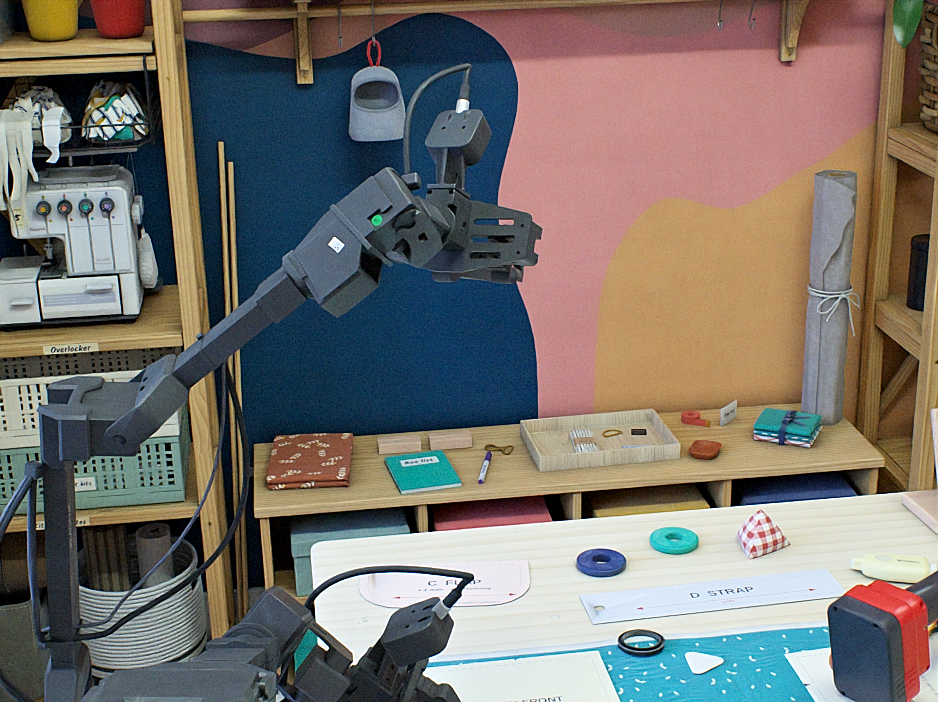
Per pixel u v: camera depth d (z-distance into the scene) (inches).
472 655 62.80
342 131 120.05
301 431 128.32
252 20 116.15
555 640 63.81
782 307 130.58
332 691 45.86
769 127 124.85
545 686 60.33
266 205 121.24
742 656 62.22
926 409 119.82
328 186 121.41
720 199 126.41
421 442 126.58
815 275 124.21
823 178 121.25
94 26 114.68
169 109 103.60
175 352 114.89
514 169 123.07
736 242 127.93
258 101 118.32
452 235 50.76
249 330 49.06
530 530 73.58
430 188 51.57
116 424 48.49
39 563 116.48
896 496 76.18
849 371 133.60
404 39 118.25
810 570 69.07
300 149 120.07
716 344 130.91
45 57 103.31
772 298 130.16
